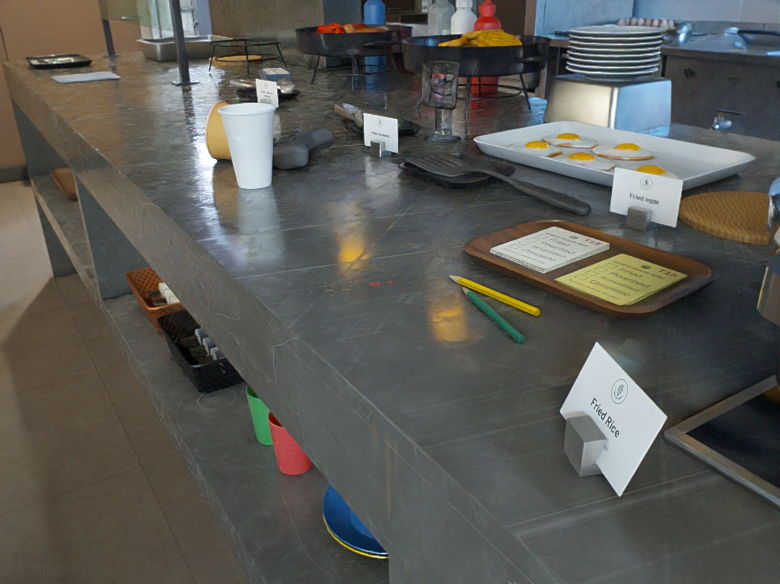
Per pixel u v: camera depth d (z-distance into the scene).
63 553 1.586
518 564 0.377
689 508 0.391
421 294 0.660
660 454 0.435
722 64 2.793
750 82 2.713
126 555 1.577
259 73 2.088
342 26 2.028
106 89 1.956
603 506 0.393
